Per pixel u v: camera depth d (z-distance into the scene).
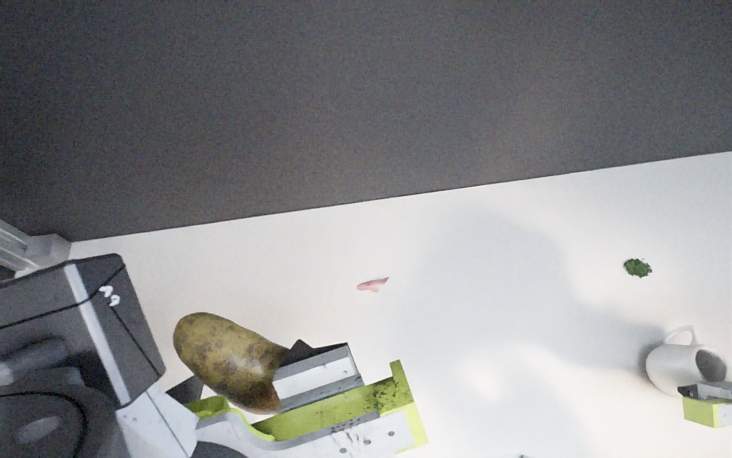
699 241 0.565
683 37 0.402
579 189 0.612
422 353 0.490
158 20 0.301
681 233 0.572
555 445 0.437
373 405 0.149
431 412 0.456
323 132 0.449
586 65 0.418
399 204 0.599
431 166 0.546
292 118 0.421
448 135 0.490
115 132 0.396
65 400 0.067
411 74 0.392
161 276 0.542
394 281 0.538
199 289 0.533
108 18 0.293
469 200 0.602
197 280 0.539
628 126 0.535
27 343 0.092
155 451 0.111
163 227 0.574
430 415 0.455
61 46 0.305
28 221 0.506
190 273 0.544
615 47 0.401
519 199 0.603
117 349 0.097
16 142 0.384
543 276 0.540
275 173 0.503
